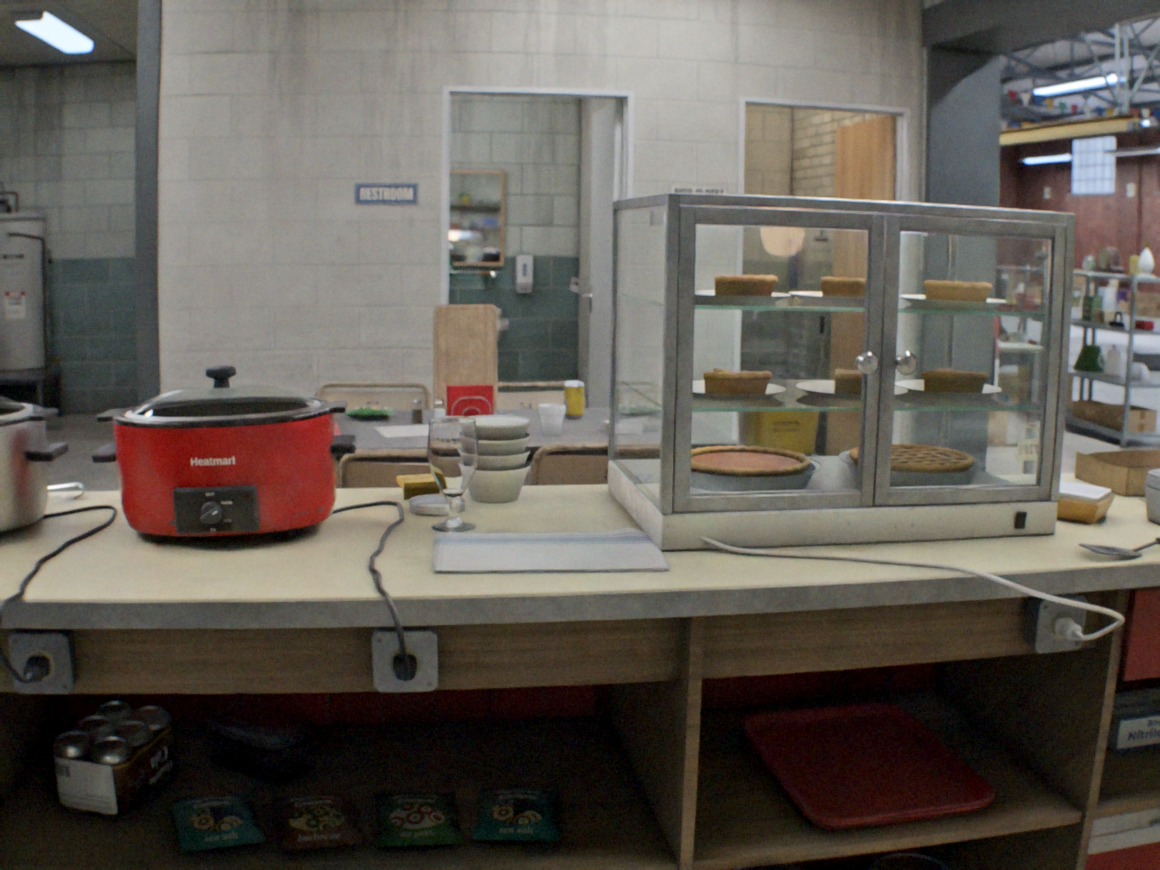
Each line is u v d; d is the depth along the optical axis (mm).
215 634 1504
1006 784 1850
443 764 1940
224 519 1636
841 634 1648
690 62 5696
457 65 5520
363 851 1635
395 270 5631
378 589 1484
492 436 1952
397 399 4517
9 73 8391
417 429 3760
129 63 8547
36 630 1443
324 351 5636
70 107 8522
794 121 7930
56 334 8786
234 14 5305
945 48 5784
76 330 8808
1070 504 1875
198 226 5441
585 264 7627
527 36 5550
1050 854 1823
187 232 5437
